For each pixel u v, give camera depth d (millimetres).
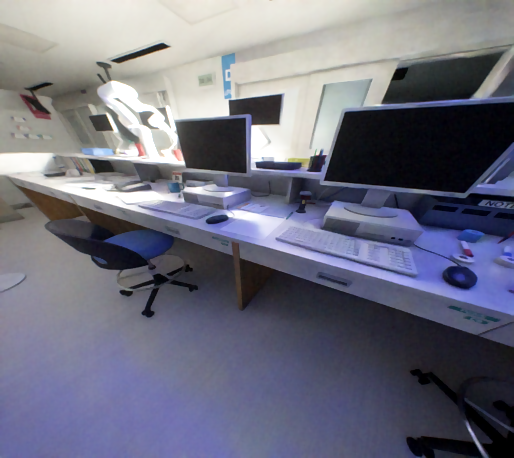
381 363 853
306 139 2406
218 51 2235
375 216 677
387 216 671
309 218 855
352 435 634
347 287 549
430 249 605
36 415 662
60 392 725
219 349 895
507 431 653
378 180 643
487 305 385
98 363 825
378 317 1091
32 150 4723
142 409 684
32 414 664
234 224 765
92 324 1004
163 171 1751
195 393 733
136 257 803
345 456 590
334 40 1801
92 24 1795
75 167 2180
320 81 1981
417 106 491
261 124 1324
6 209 2240
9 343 898
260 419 667
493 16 1294
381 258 521
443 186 573
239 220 808
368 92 1861
